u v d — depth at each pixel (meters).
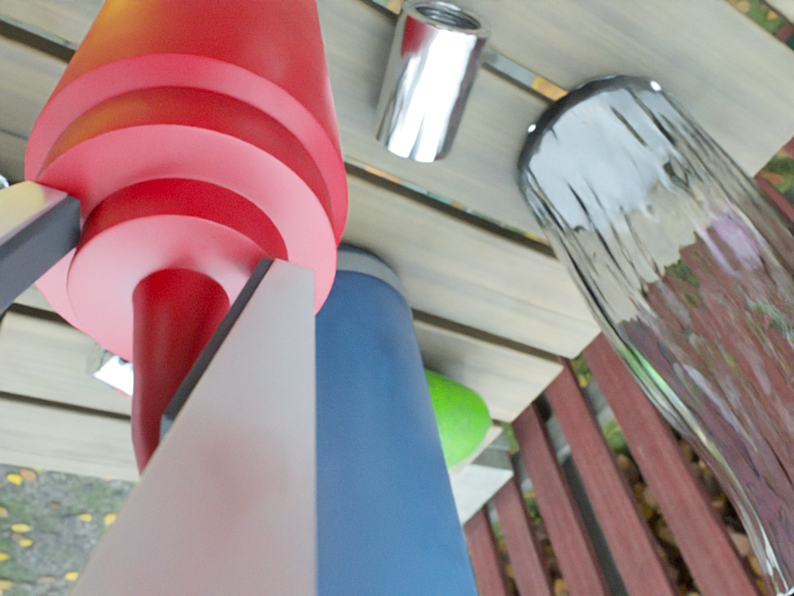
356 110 0.266
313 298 0.083
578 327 0.383
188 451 0.058
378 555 0.191
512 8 0.247
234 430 0.061
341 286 0.282
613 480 1.033
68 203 0.085
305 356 0.073
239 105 0.094
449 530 0.213
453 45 0.218
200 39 0.099
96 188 0.089
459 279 0.341
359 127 0.272
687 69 0.276
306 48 0.125
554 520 1.123
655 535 1.818
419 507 0.210
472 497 1.238
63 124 0.096
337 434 0.223
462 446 0.349
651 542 0.949
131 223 0.083
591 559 1.032
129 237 0.084
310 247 0.102
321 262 0.104
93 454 0.394
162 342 0.081
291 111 0.101
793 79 0.288
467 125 0.279
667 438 0.965
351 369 0.246
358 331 0.263
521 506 1.212
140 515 0.051
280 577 0.050
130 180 0.089
